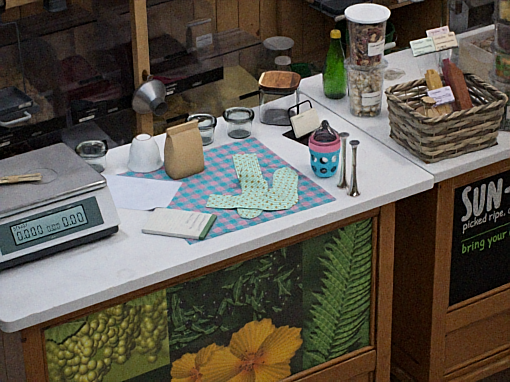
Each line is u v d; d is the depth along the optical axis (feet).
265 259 11.577
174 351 11.451
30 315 10.333
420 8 18.972
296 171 12.077
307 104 13.168
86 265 10.880
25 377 10.710
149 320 11.188
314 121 12.670
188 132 11.906
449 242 12.694
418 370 13.395
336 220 11.557
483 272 13.178
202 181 11.958
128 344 11.171
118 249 11.068
